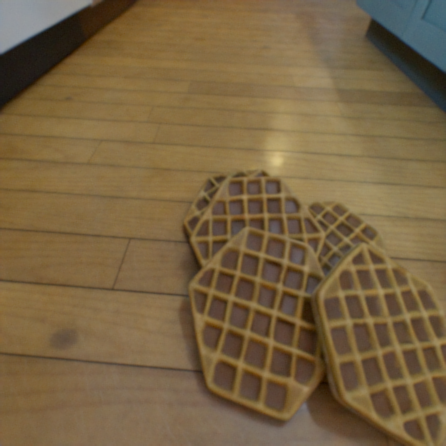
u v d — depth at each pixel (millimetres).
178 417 248
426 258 372
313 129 597
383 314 267
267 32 1107
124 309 314
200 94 703
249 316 271
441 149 555
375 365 244
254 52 936
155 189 454
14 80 661
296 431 243
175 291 331
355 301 267
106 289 331
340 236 373
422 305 283
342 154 535
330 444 237
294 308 276
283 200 342
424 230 407
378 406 229
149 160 508
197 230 331
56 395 257
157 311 314
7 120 593
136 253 367
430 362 262
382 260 297
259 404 239
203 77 779
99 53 894
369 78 802
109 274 345
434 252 380
